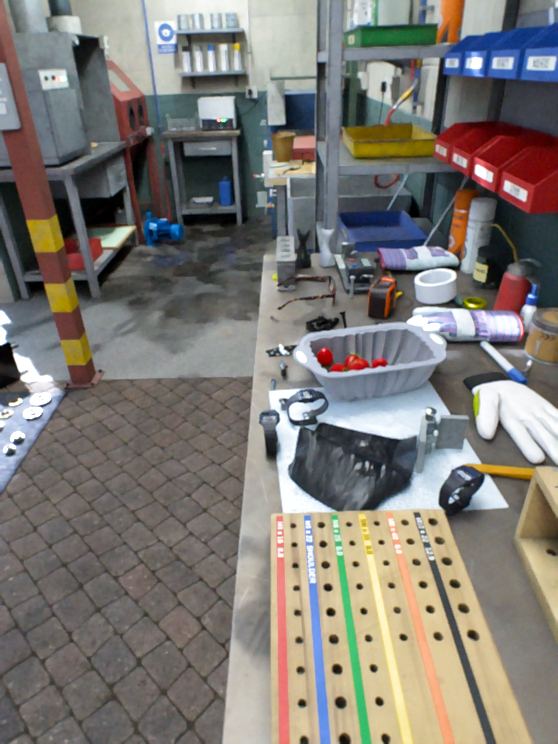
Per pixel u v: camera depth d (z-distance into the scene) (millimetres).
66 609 1599
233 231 5163
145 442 2300
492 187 1075
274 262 1606
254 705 499
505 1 1437
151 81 5002
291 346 1123
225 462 2168
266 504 726
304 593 555
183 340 3144
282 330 1196
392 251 1499
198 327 3294
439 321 1118
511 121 1388
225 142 4902
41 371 2872
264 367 1053
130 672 1431
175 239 4781
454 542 607
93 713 1343
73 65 3461
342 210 2382
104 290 3894
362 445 826
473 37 1342
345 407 922
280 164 3087
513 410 860
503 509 704
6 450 2238
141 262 4428
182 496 2005
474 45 1204
